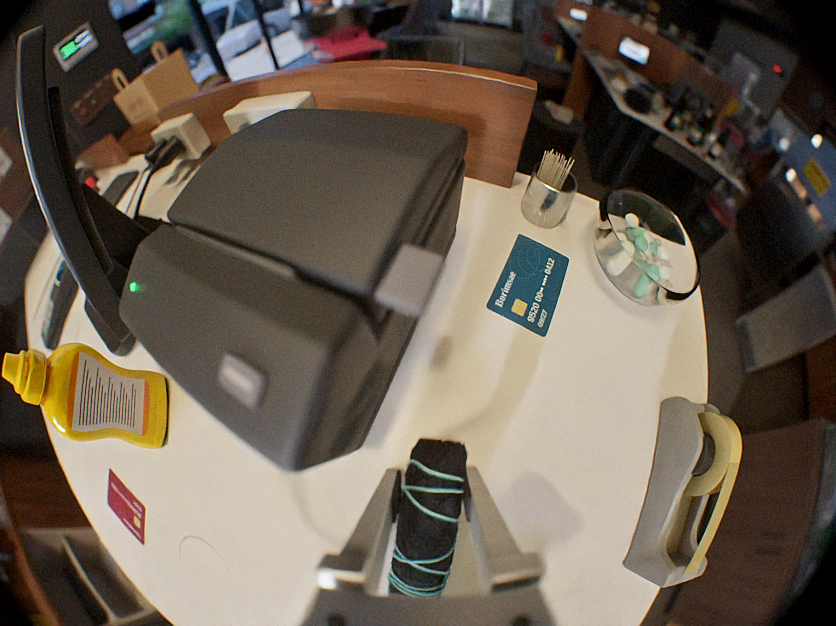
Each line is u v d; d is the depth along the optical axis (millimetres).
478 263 225
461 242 234
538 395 178
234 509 152
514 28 3615
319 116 138
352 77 195
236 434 75
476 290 215
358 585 62
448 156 114
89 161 479
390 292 90
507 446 166
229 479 162
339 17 906
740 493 417
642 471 142
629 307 199
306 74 198
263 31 2298
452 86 180
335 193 98
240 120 230
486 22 3693
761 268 861
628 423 160
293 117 141
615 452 153
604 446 157
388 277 93
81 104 381
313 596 52
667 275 180
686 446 113
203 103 246
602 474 148
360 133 117
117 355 198
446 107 201
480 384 185
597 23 956
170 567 118
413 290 90
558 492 148
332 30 974
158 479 157
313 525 149
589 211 245
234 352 78
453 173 137
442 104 199
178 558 124
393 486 136
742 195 1597
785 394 665
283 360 75
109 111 559
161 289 90
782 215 576
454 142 118
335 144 109
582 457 156
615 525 128
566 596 108
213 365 79
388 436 175
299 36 1024
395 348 151
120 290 222
